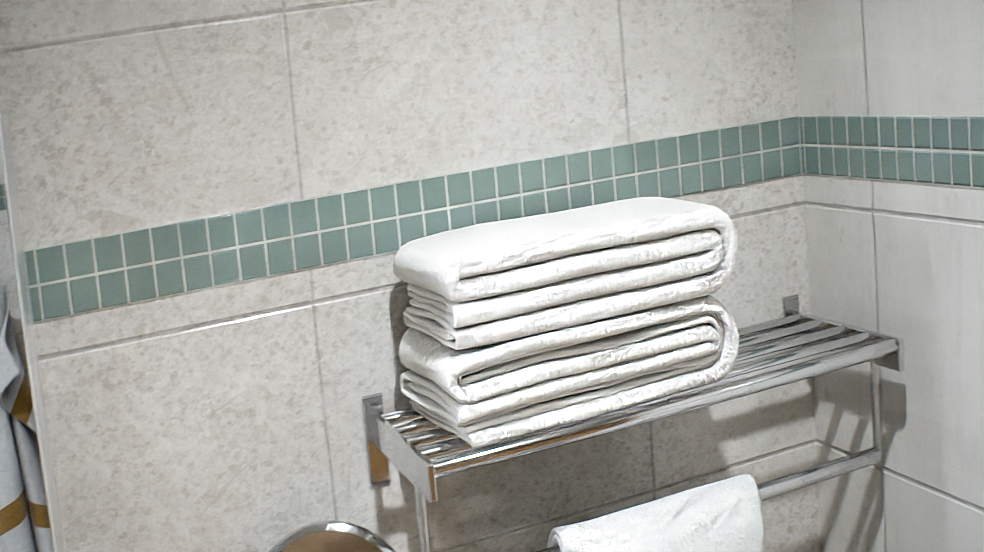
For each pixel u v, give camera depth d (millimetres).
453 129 1292
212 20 1188
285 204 1231
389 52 1258
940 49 1192
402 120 1270
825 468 1297
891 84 1275
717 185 1416
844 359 1242
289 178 1231
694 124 1399
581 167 1349
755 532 1244
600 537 1187
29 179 1136
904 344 1309
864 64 1316
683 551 1210
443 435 1184
